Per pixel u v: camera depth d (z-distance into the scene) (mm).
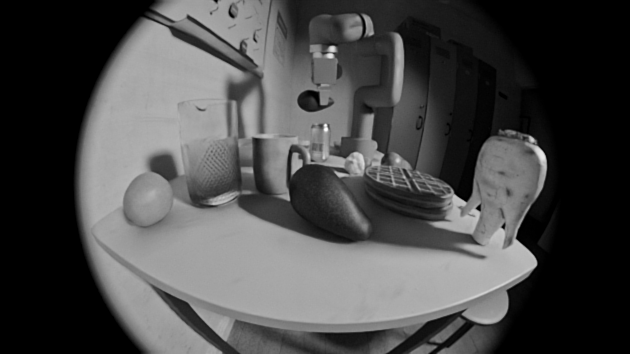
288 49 1136
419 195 199
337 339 533
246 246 143
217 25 312
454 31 1048
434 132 1147
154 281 86
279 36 860
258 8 485
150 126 228
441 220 206
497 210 120
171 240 128
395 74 407
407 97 1066
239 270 116
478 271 108
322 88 384
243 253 134
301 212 167
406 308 89
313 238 165
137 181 116
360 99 515
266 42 706
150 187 125
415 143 1195
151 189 125
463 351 347
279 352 458
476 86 941
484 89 935
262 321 87
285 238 162
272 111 1031
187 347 254
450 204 216
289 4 865
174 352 200
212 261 118
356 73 1394
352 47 1291
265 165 233
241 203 222
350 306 95
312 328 87
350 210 153
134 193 109
